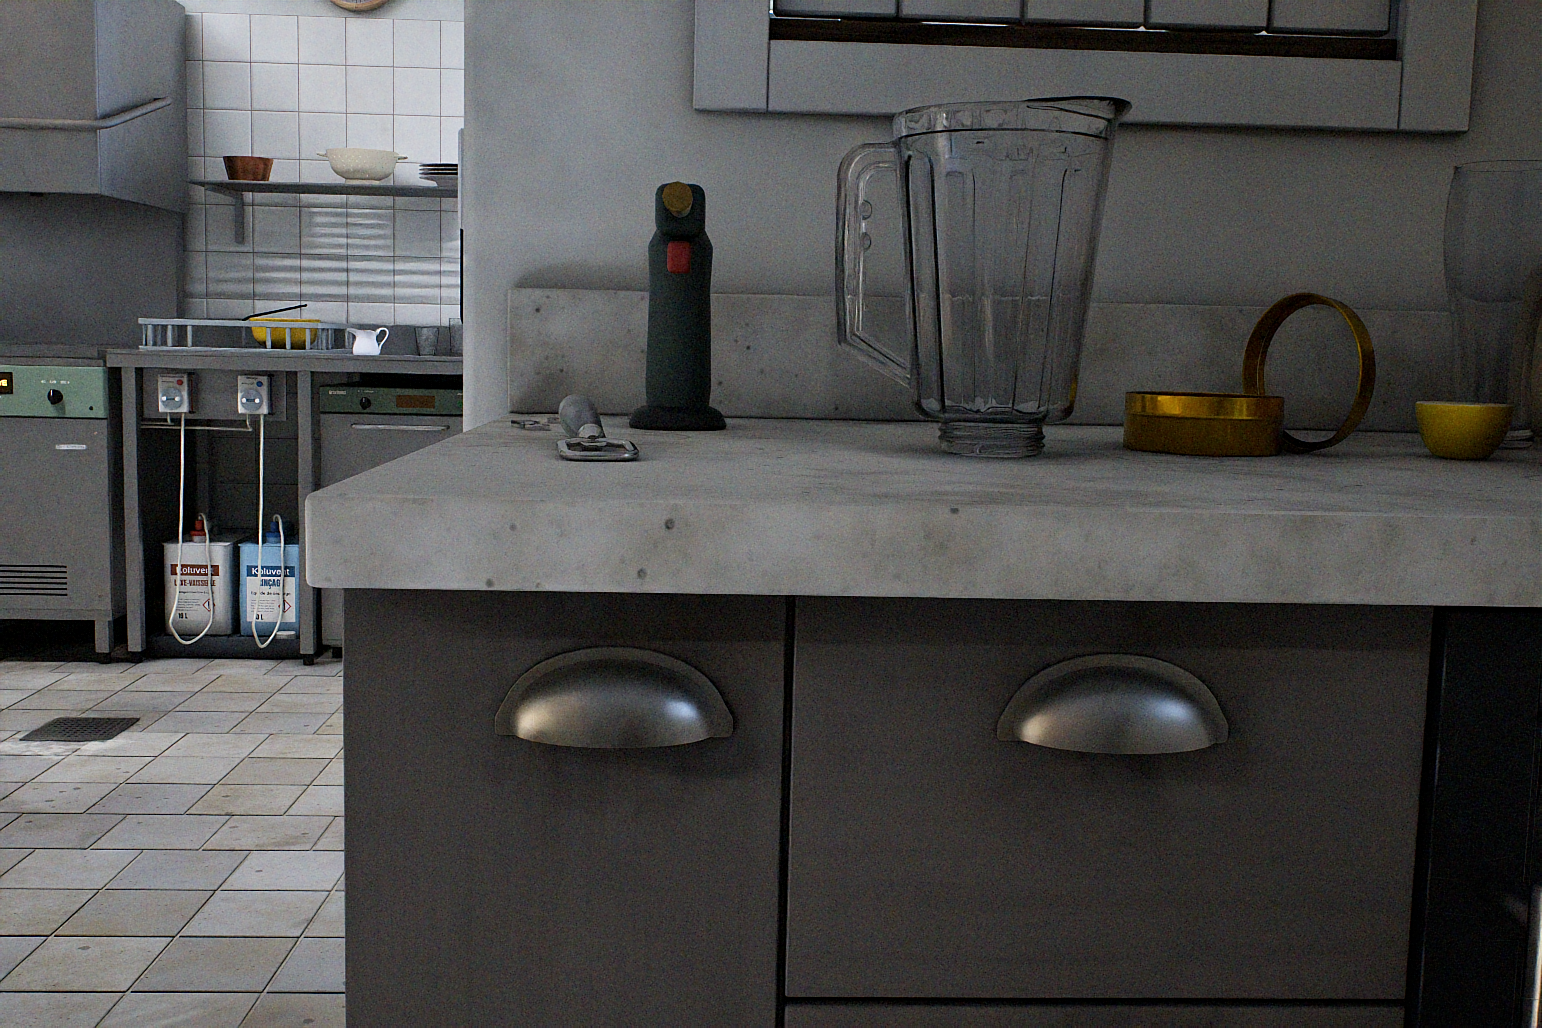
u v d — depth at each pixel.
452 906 0.658
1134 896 0.672
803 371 1.197
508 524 0.601
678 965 0.666
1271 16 1.208
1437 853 0.671
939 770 0.661
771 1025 0.671
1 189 4.030
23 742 3.427
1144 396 0.931
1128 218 1.217
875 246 1.210
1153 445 0.926
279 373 4.209
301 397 4.176
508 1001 0.664
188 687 3.976
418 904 0.657
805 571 0.608
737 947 0.666
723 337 1.191
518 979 0.663
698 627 0.649
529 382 1.188
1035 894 0.669
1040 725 0.643
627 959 0.664
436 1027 0.664
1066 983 0.675
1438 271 1.233
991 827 0.665
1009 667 0.658
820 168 1.201
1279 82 1.195
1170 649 0.660
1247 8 1.205
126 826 2.878
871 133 1.200
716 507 0.604
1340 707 0.666
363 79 4.750
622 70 1.186
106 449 4.132
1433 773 0.669
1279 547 0.616
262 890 2.576
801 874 0.664
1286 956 0.678
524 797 0.654
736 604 0.649
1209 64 1.191
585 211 1.197
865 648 0.654
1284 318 0.975
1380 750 0.669
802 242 1.207
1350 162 1.220
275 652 4.334
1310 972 0.679
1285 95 1.196
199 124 4.743
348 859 0.654
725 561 0.606
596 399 1.192
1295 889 0.675
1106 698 0.640
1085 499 0.644
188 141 4.747
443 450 0.817
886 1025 0.673
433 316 4.841
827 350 1.196
